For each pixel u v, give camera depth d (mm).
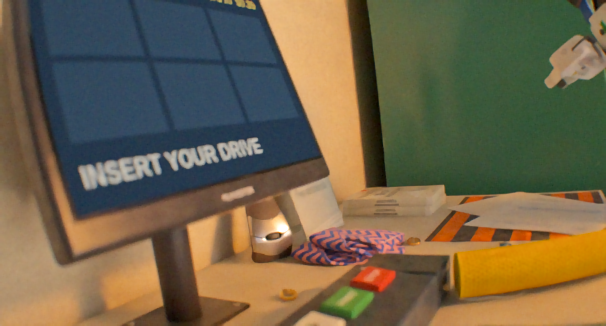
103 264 556
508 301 453
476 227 761
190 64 451
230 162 449
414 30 1131
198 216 393
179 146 401
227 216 777
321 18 1099
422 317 415
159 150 380
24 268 453
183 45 452
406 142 1185
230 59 509
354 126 1230
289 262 703
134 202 341
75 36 341
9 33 297
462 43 1077
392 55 1169
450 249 668
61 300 494
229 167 446
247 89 516
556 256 448
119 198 331
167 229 362
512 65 1025
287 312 512
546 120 1002
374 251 660
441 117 1131
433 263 491
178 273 484
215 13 517
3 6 304
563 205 807
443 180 1150
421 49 1130
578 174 977
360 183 1247
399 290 434
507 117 1050
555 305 415
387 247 673
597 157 946
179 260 484
